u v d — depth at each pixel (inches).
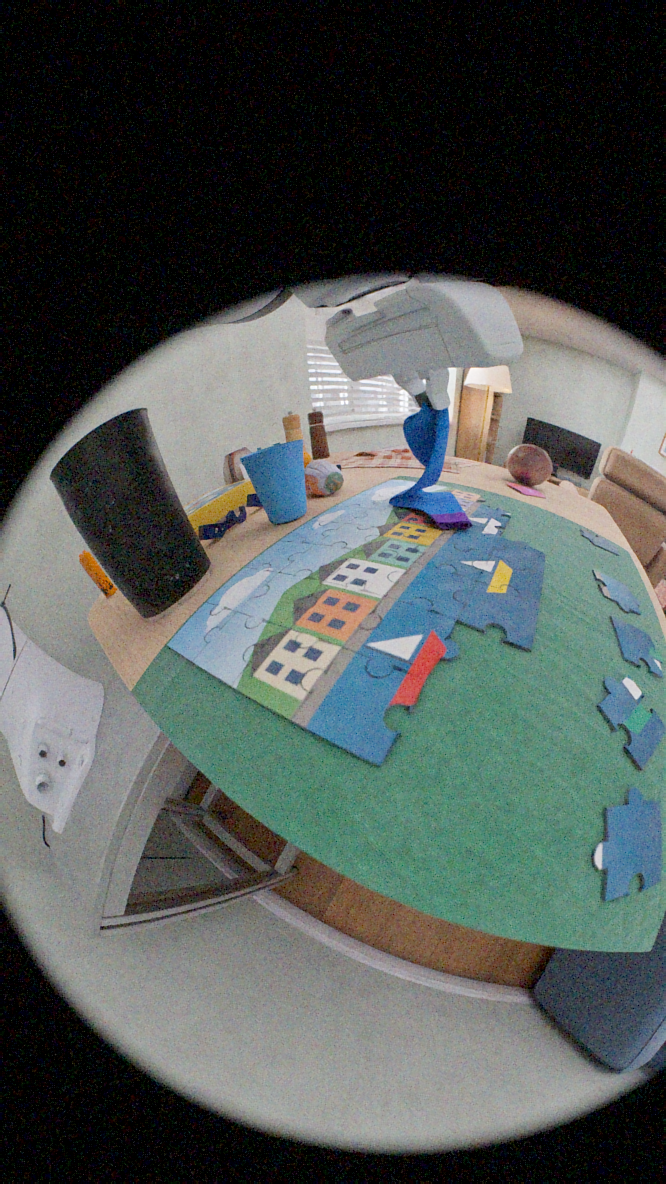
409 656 5.28
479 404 41.41
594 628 6.10
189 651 5.50
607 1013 6.31
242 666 5.21
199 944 10.14
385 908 26.01
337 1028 8.45
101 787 5.31
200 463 12.88
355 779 4.27
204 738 4.53
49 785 3.42
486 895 3.39
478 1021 12.20
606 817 3.79
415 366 2.56
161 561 5.15
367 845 3.79
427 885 3.50
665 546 31.54
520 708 4.89
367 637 5.51
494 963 21.84
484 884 3.48
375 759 4.33
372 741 4.47
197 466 12.86
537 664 5.39
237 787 4.12
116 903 4.27
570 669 5.37
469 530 8.15
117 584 4.58
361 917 25.36
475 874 3.56
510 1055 6.51
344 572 6.68
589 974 12.15
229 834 24.49
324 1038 6.98
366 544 7.45
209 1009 4.97
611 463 23.50
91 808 4.84
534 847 3.71
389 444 36.38
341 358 2.79
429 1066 5.78
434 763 4.41
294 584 6.50
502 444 72.93
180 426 7.35
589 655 5.60
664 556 31.86
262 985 9.94
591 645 5.77
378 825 3.94
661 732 4.52
